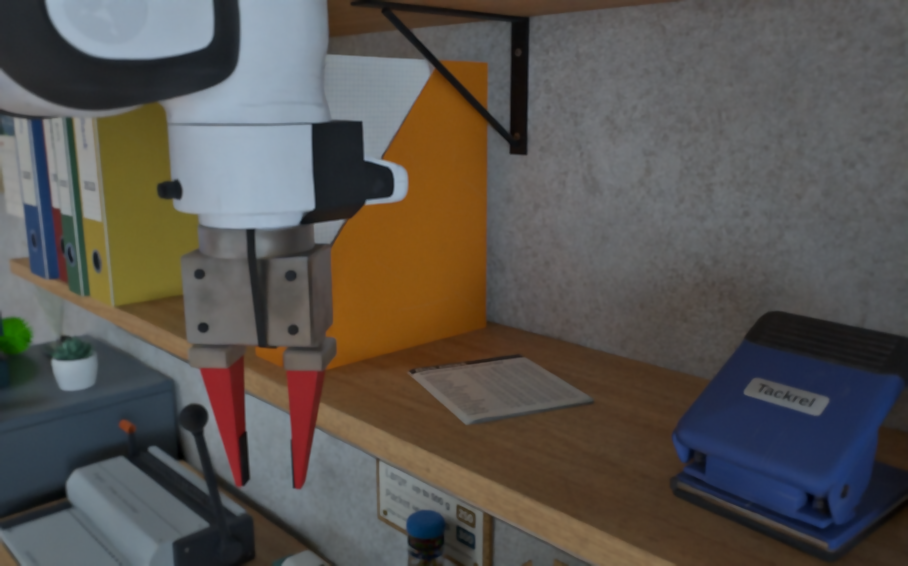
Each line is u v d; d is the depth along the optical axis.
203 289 0.440
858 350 0.501
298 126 0.412
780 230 0.684
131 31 0.343
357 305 0.794
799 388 0.497
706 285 0.743
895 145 0.609
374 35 1.034
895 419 0.639
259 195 0.407
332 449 1.258
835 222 0.650
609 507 0.514
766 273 0.699
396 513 1.143
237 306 0.440
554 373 0.769
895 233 0.619
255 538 1.355
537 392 0.707
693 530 0.486
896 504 0.500
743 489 0.488
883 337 0.501
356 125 0.437
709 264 0.737
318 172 0.426
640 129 0.769
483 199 0.891
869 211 0.630
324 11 0.423
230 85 0.393
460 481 0.574
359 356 0.805
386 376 0.761
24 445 1.455
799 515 0.462
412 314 0.846
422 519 1.019
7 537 1.318
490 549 1.012
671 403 0.691
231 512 1.295
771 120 0.675
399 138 0.797
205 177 0.406
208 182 0.406
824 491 0.442
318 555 1.304
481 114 0.833
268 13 0.391
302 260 0.431
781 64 0.662
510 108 0.878
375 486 1.187
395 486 1.135
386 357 0.818
